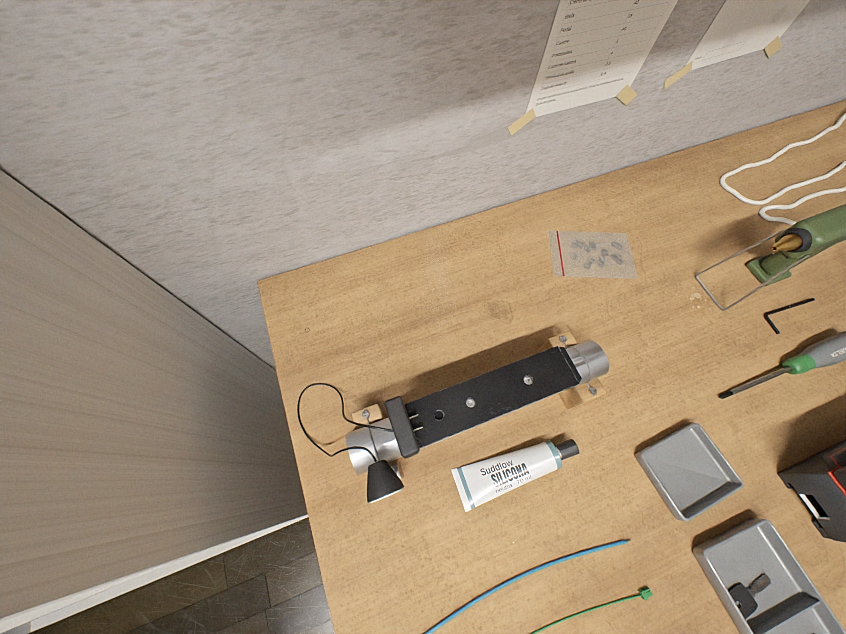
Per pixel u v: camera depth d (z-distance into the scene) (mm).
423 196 488
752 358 463
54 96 255
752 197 574
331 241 500
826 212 392
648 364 459
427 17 298
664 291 503
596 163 569
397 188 457
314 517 387
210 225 402
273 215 422
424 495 396
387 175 432
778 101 605
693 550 373
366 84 328
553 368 369
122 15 232
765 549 374
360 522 385
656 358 462
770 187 583
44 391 251
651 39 398
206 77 278
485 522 385
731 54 464
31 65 237
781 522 387
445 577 365
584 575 366
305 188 405
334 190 423
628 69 423
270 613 957
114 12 230
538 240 537
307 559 1007
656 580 365
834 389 447
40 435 238
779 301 497
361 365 456
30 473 224
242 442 524
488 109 402
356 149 385
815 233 380
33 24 221
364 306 491
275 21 264
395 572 367
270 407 691
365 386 445
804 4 435
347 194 435
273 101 312
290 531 1035
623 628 349
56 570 219
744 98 562
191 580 986
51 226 308
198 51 263
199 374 469
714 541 368
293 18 266
